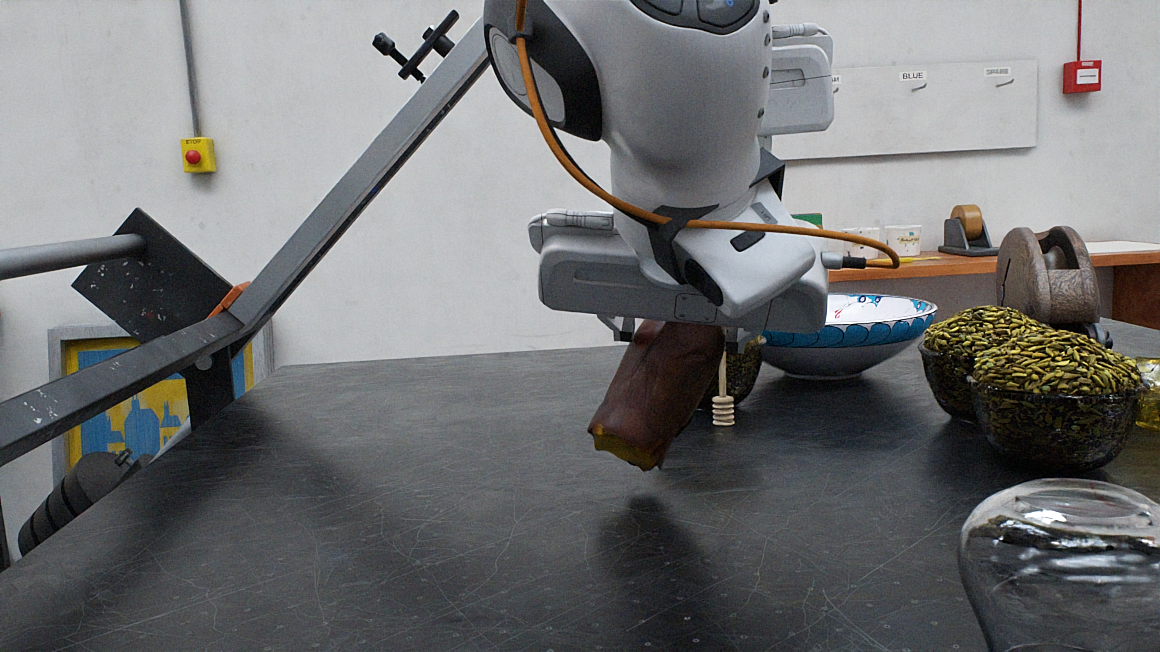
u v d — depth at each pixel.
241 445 0.913
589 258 0.618
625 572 0.570
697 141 0.480
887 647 0.465
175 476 0.821
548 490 0.730
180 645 0.506
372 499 0.731
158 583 0.591
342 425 0.971
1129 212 2.820
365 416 1.005
